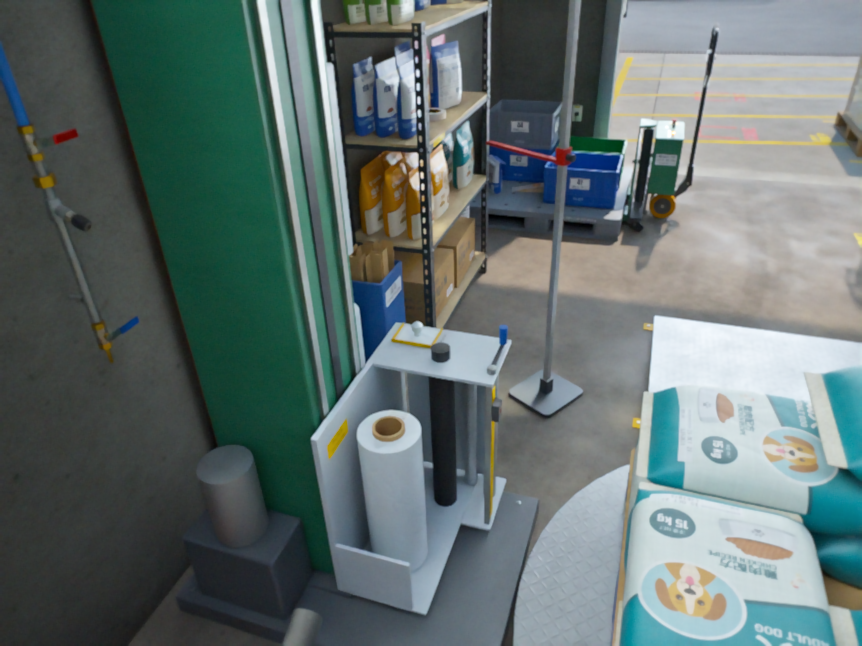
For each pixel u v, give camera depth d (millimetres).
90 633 1735
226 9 1138
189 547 1816
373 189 2815
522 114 4509
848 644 1320
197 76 1228
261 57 1205
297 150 1374
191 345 1638
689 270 3787
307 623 626
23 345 1416
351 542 1920
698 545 1444
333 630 1831
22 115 1221
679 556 1421
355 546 1957
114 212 1604
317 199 1480
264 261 1412
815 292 3513
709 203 4674
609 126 5097
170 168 1365
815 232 4180
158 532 1943
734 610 1305
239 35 1156
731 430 1766
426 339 1959
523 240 4235
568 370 2977
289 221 1380
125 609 1853
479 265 3689
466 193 3333
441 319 3179
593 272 3809
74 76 1440
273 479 1819
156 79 1262
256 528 1771
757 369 2877
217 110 1252
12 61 1299
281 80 1279
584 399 2790
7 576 1462
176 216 1429
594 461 2465
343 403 1716
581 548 2030
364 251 2712
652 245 4099
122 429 1738
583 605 1859
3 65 1172
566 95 2144
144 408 1808
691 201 4720
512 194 4556
